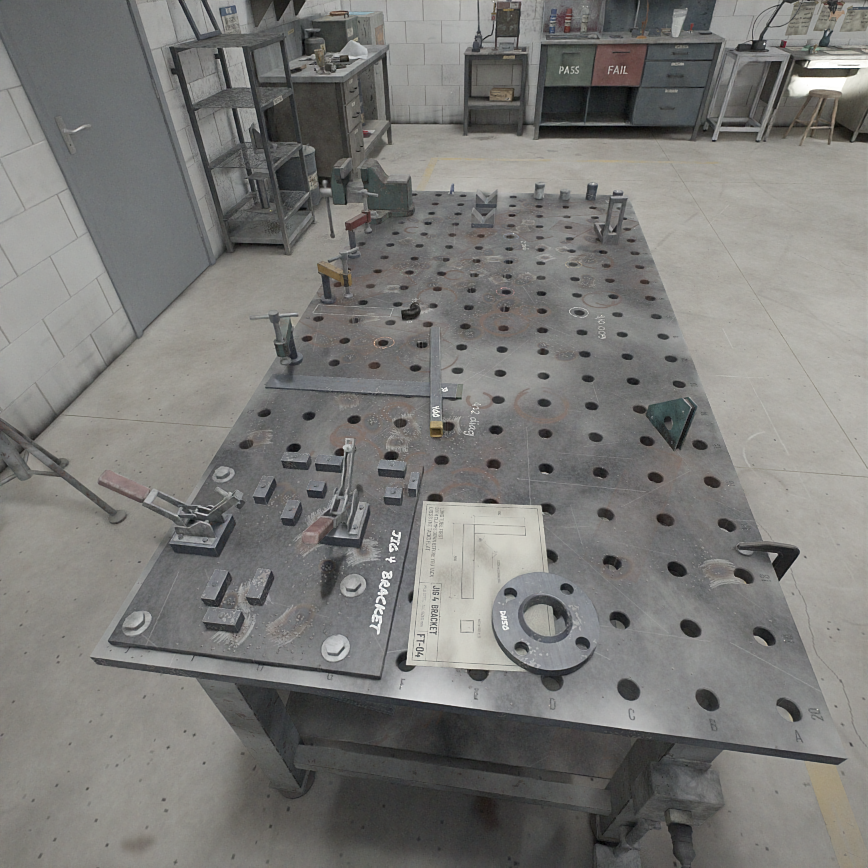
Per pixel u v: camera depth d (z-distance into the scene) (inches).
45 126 91.67
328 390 47.51
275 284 137.54
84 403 102.40
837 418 94.25
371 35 214.78
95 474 88.19
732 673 28.54
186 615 31.27
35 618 69.08
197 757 56.65
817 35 219.34
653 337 53.04
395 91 253.14
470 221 76.72
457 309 58.06
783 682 28.13
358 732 50.82
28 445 72.21
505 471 39.93
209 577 33.15
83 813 53.16
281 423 44.62
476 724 51.11
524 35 232.42
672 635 30.18
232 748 57.21
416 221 77.19
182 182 131.73
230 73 149.66
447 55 240.98
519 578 32.30
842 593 69.08
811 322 118.00
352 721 51.56
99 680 62.94
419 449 41.91
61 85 94.99
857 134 218.43
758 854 49.56
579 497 37.89
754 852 49.68
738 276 134.96
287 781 51.22
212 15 132.79
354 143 179.17
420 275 64.34
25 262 90.48
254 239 150.79
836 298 125.60
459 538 35.43
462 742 49.98
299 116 171.37
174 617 31.19
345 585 31.93
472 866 49.39
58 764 56.46
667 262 141.79
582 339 53.07
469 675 31.31
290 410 45.86
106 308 109.67
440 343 53.12
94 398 103.50
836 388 100.52
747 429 92.66
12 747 57.78
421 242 71.60
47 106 92.49
